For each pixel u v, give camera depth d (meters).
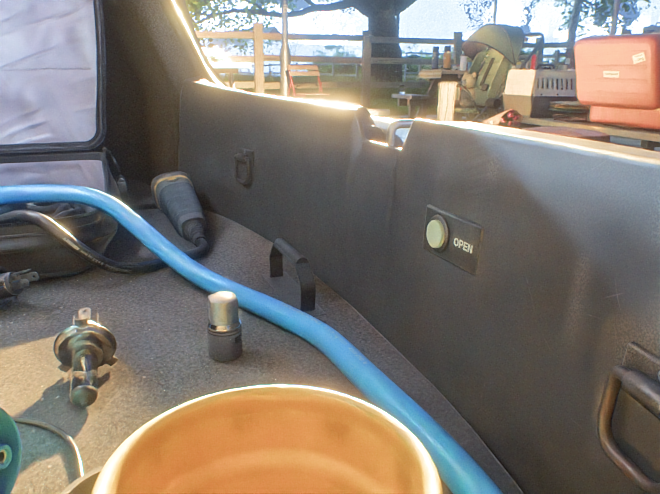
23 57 0.819
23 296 0.550
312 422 0.213
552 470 0.286
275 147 0.728
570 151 0.287
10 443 0.273
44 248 0.565
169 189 0.803
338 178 0.577
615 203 0.249
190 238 0.708
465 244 0.374
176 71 0.961
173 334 0.475
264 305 0.494
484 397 0.356
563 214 0.285
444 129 0.407
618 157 0.253
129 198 0.953
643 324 0.229
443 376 0.406
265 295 0.507
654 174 0.231
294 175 0.686
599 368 0.254
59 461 0.317
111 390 0.390
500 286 0.340
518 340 0.321
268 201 0.755
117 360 0.418
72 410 0.366
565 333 0.280
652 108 2.736
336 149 0.580
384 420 0.195
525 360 0.314
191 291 0.568
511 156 0.334
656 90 2.684
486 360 0.354
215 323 0.423
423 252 0.429
